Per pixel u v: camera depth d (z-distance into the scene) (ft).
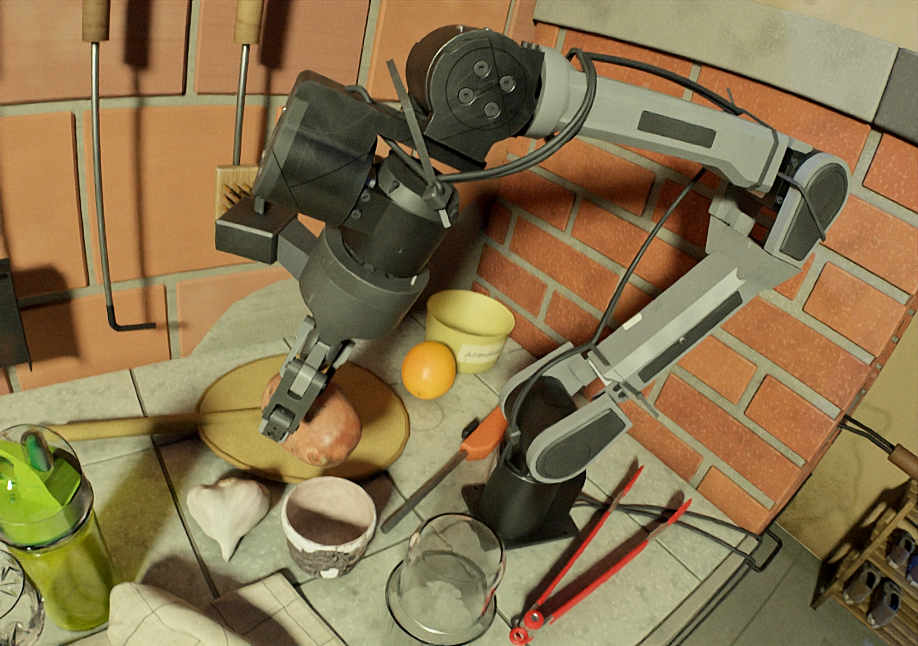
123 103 1.472
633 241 2.045
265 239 1.070
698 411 1.951
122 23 1.319
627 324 1.433
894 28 1.157
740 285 1.297
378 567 1.465
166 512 1.443
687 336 1.349
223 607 1.225
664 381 2.068
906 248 1.269
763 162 1.101
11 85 1.210
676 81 1.092
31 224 1.461
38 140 1.349
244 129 1.757
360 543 1.292
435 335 2.302
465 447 1.882
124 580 1.228
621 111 0.961
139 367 1.933
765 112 1.528
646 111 0.972
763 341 1.704
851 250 1.405
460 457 1.849
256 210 1.113
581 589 1.523
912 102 1.137
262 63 1.661
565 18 2.009
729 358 1.811
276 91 1.748
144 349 1.965
